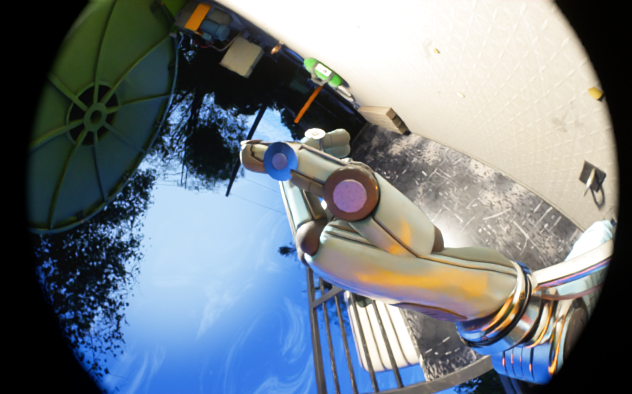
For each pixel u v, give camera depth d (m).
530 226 0.312
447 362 0.314
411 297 0.055
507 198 0.443
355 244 0.062
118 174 1.102
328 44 0.739
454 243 0.599
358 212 0.064
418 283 0.053
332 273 0.065
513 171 0.402
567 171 0.130
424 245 0.056
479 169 0.618
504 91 0.221
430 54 0.345
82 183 0.546
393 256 0.058
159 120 1.536
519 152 0.309
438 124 0.725
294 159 0.069
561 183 0.166
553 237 0.207
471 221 0.569
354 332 0.936
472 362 0.240
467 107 0.417
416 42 0.340
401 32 0.342
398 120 1.138
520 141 0.277
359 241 0.063
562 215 0.191
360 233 0.064
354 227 0.066
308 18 0.550
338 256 0.062
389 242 0.058
